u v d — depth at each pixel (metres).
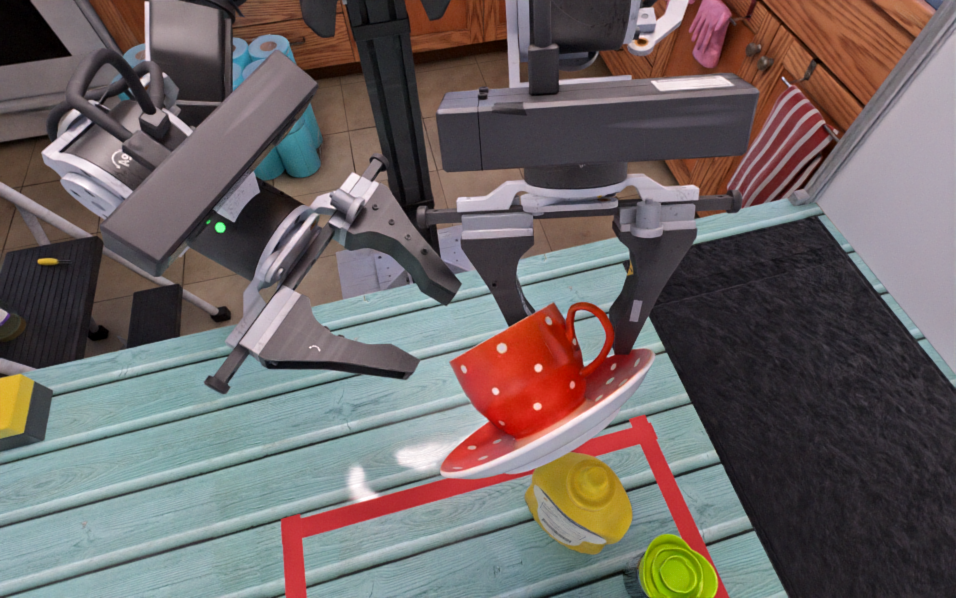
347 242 0.324
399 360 0.294
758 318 0.689
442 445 0.607
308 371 0.657
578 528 0.456
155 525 0.562
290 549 0.549
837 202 0.763
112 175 0.263
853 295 0.707
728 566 0.539
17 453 0.604
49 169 1.946
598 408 0.257
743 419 0.617
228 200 0.264
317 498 0.576
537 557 0.544
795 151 1.135
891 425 0.612
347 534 0.557
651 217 0.265
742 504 0.568
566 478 0.434
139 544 0.553
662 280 0.289
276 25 1.910
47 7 1.624
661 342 0.676
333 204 0.306
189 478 0.588
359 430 0.616
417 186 0.765
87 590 0.530
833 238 0.759
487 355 0.297
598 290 0.719
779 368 0.651
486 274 0.294
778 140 1.177
